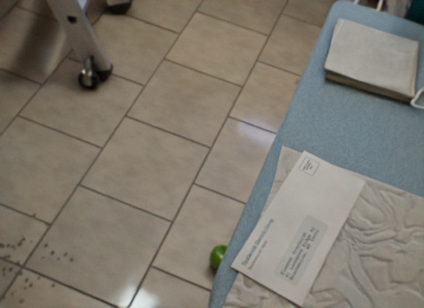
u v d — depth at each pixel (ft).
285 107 7.375
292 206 2.881
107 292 5.622
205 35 8.045
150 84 7.364
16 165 6.402
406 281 2.704
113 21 8.015
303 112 3.298
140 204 6.268
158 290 5.692
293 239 2.765
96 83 7.120
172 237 6.066
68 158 6.534
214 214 6.293
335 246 2.778
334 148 3.158
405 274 2.727
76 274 5.700
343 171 3.053
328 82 3.472
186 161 6.687
